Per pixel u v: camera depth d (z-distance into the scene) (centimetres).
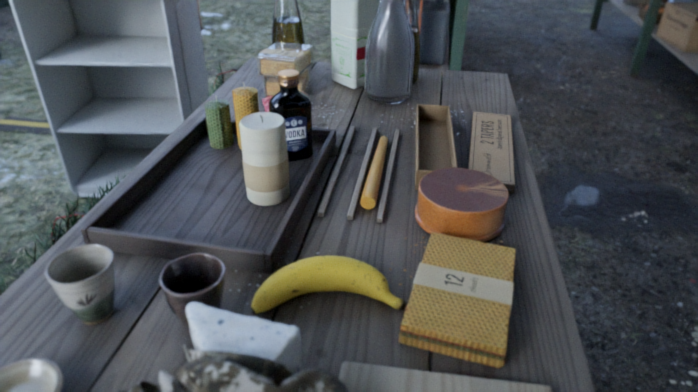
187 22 200.4
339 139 90.8
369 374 47.2
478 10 520.5
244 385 38.6
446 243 61.8
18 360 49.7
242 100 80.9
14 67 356.2
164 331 53.0
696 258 191.3
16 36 421.0
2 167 240.0
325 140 87.9
